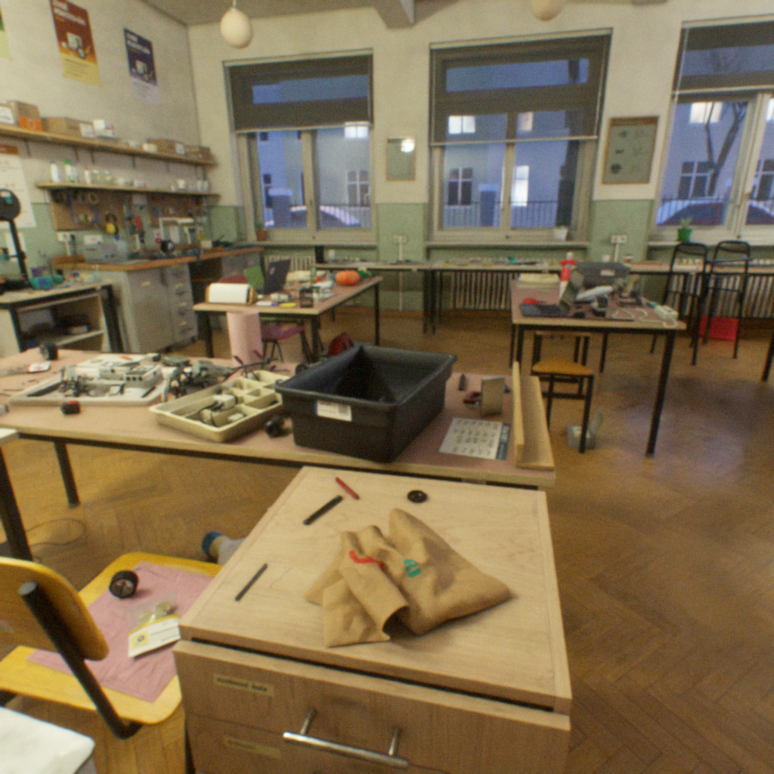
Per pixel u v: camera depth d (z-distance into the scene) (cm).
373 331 554.4
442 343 500.0
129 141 476.6
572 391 362.4
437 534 83.3
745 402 338.0
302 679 61.7
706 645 149.6
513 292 339.2
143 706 84.5
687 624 157.3
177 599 107.9
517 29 500.9
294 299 320.6
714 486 235.7
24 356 196.1
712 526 205.9
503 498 95.0
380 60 537.4
